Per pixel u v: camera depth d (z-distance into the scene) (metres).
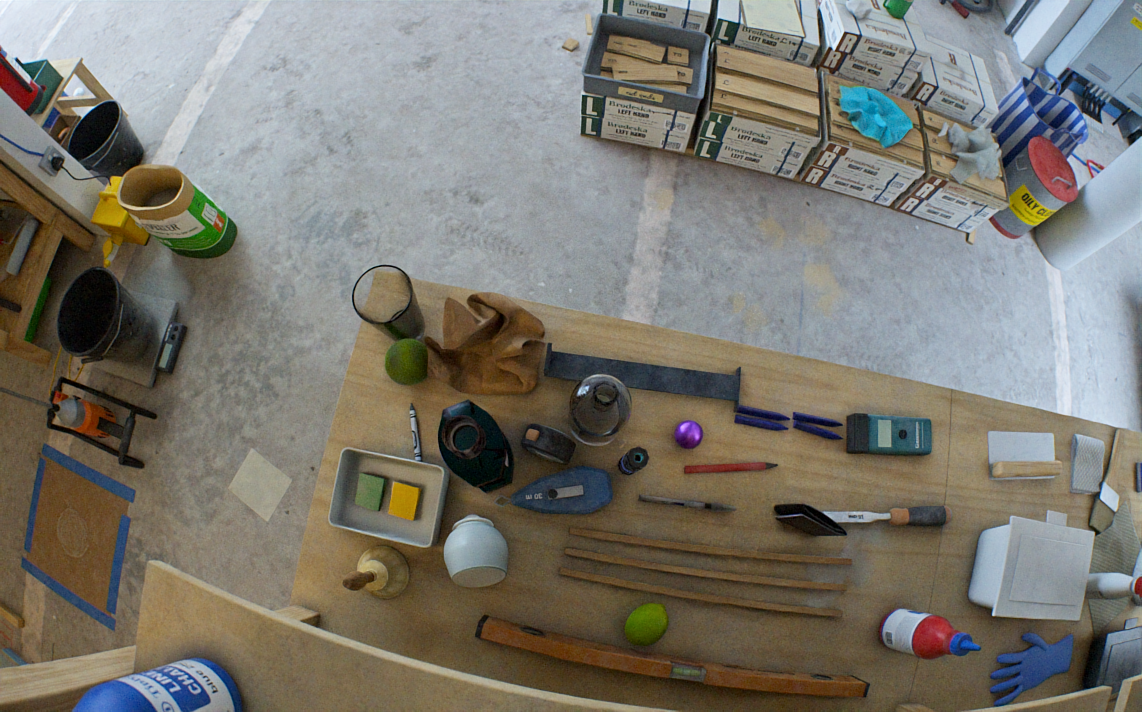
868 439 0.829
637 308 1.820
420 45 2.182
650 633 0.728
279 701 0.351
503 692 0.357
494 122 2.045
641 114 1.798
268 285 1.867
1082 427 0.839
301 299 1.849
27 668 0.258
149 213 1.573
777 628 0.771
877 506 0.822
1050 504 0.799
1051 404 1.681
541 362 0.904
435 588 0.802
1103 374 1.706
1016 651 0.718
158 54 2.279
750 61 1.715
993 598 0.681
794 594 0.786
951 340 1.769
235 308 1.844
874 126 1.619
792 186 1.953
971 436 0.848
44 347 1.815
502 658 0.769
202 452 1.693
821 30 1.791
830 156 1.733
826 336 1.782
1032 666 0.695
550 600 0.796
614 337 0.915
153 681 0.276
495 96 2.084
